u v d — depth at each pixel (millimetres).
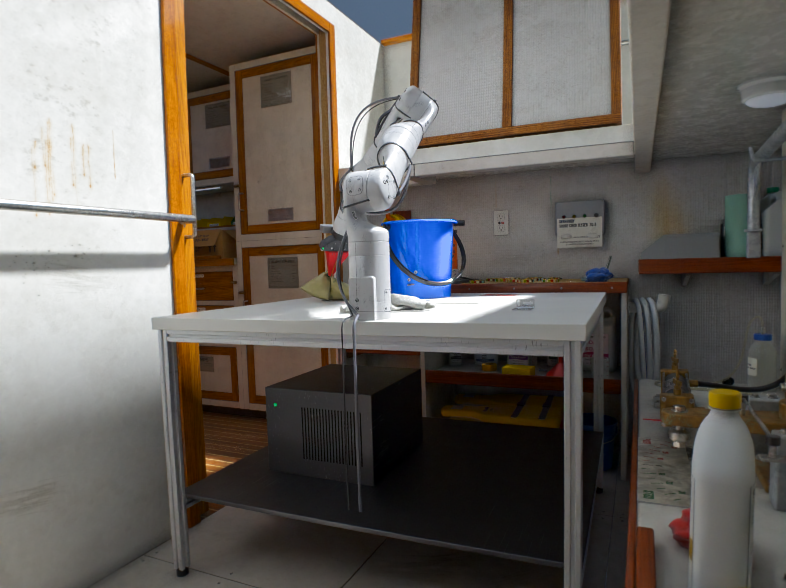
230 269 3004
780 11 892
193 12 2450
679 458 1029
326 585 1422
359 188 1175
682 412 962
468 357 2701
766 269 1951
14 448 1262
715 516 563
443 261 1868
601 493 1928
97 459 1464
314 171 2738
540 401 2444
